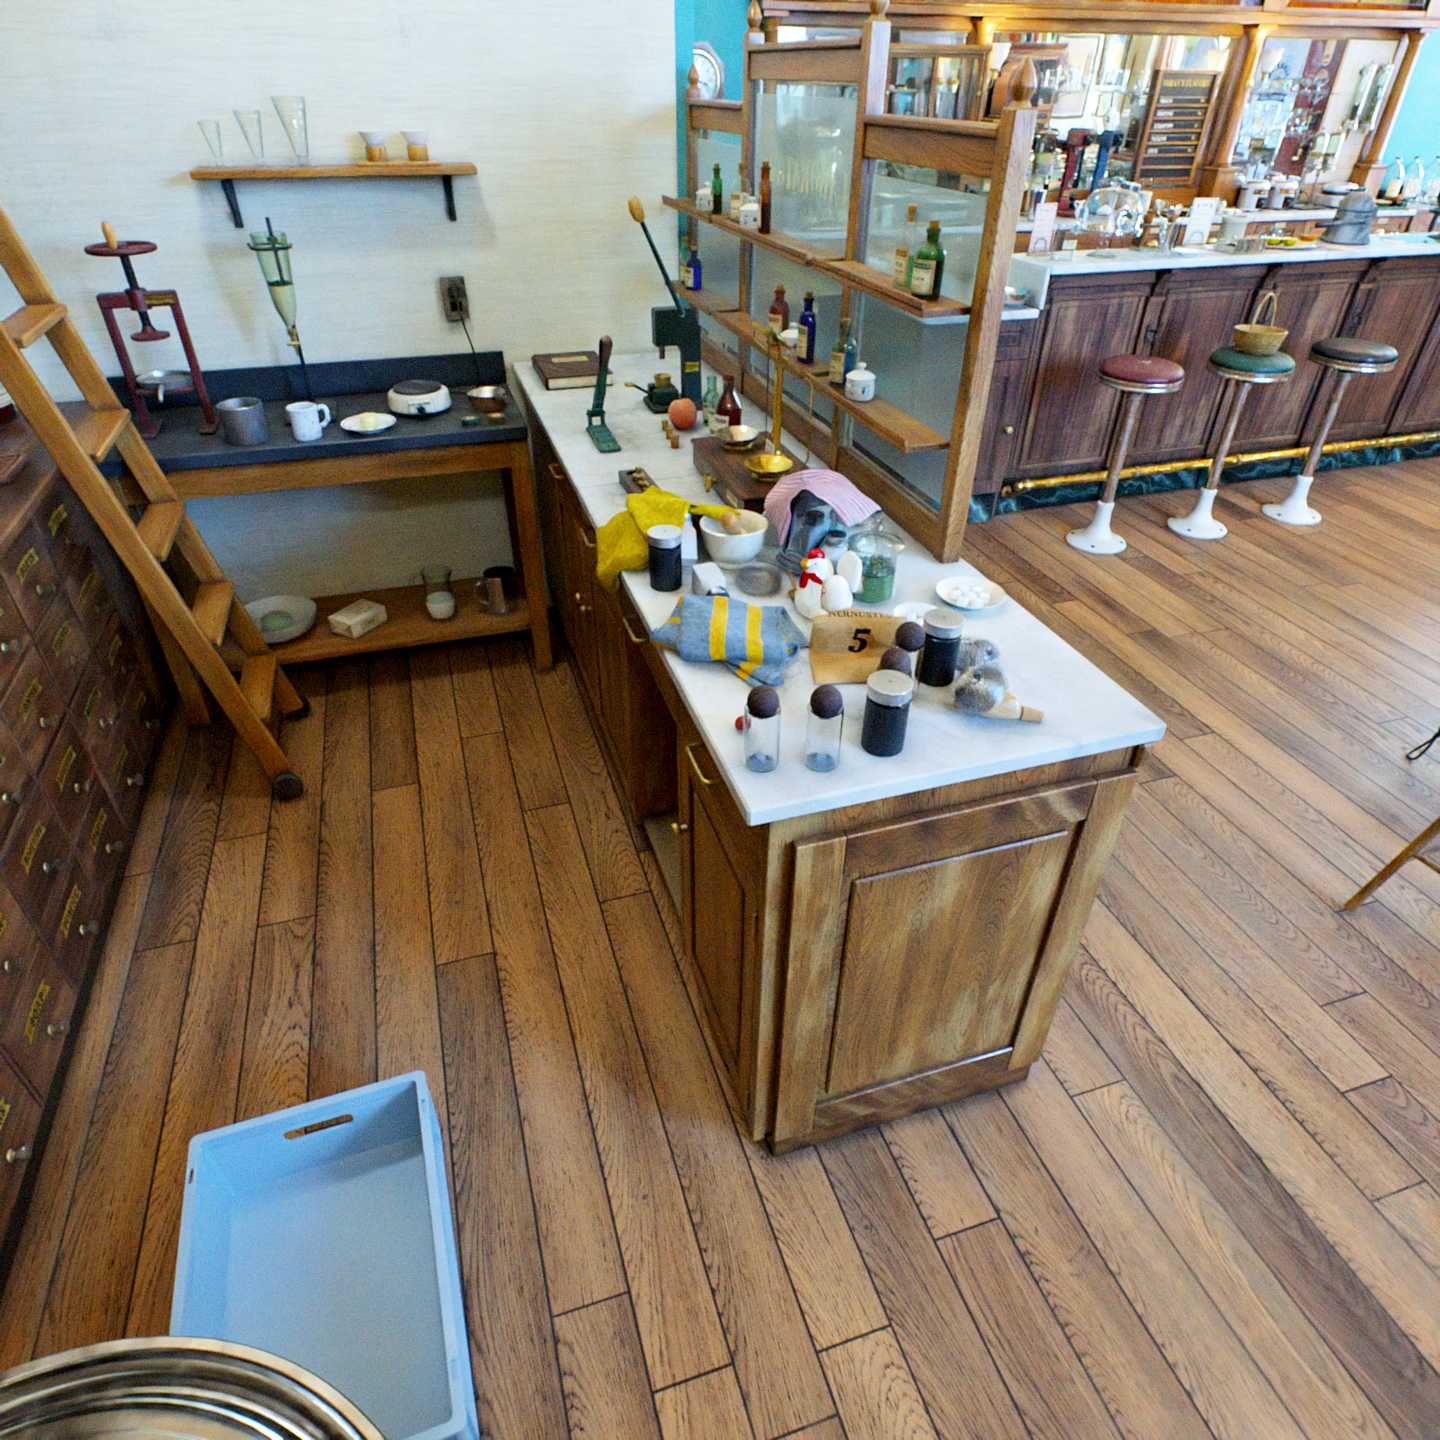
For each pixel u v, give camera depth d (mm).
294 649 2947
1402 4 6199
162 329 2686
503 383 3024
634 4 2599
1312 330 4346
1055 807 1377
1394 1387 1465
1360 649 3357
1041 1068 1931
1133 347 4111
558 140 2725
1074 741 1321
